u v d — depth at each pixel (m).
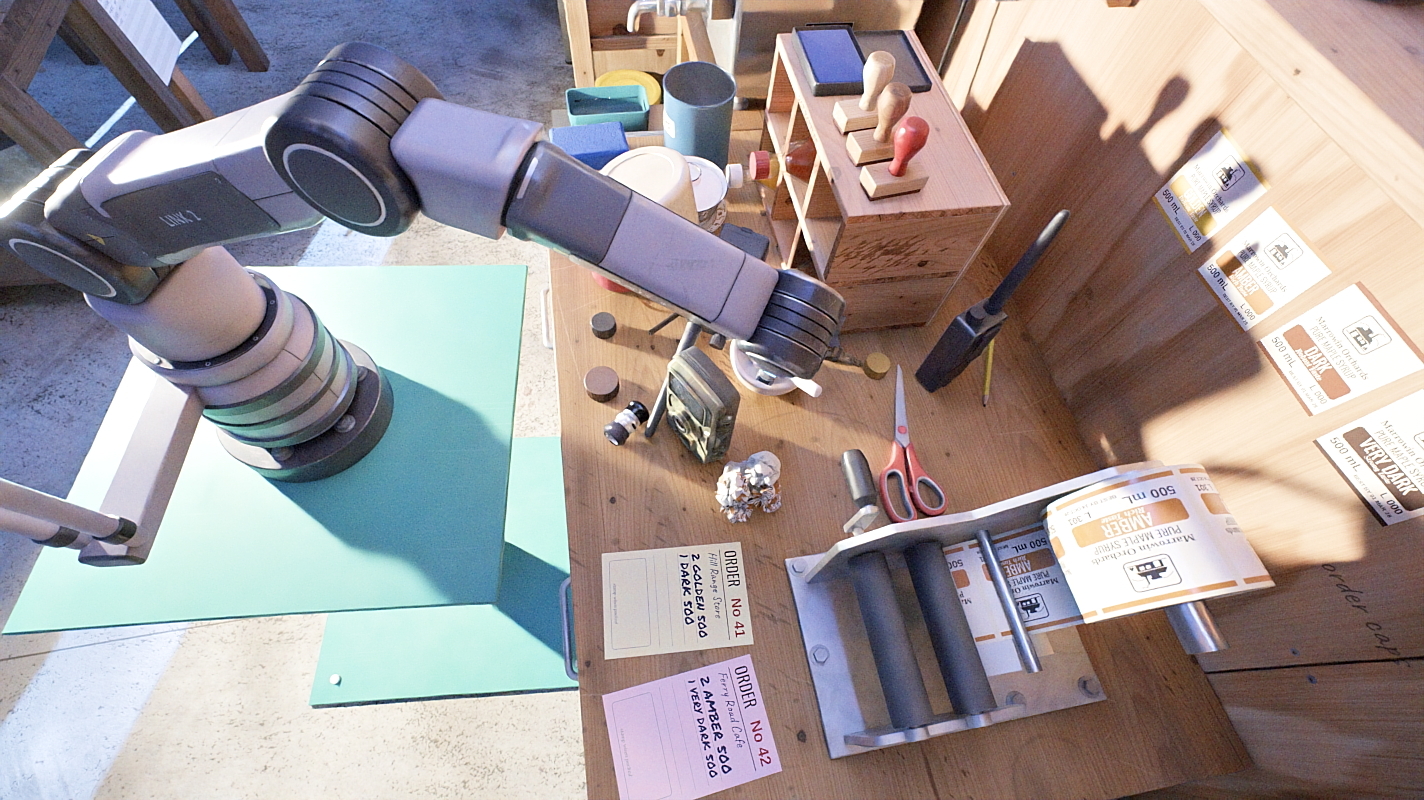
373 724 1.311
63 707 1.291
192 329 0.561
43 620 0.678
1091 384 0.708
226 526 0.738
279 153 0.319
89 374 1.650
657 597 0.603
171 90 1.784
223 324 0.581
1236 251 0.528
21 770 1.238
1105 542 0.418
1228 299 0.539
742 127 0.950
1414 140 0.274
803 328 0.375
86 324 1.721
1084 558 0.432
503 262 1.933
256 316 0.610
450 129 0.326
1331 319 0.467
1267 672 0.550
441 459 0.799
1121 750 0.569
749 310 0.373
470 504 0.773
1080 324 0.713
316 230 1.941
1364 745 0.486
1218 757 0.573
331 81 0.312
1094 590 0.425
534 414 1.689
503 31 2.505
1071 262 0.715
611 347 0.740
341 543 0.738
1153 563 0.396
